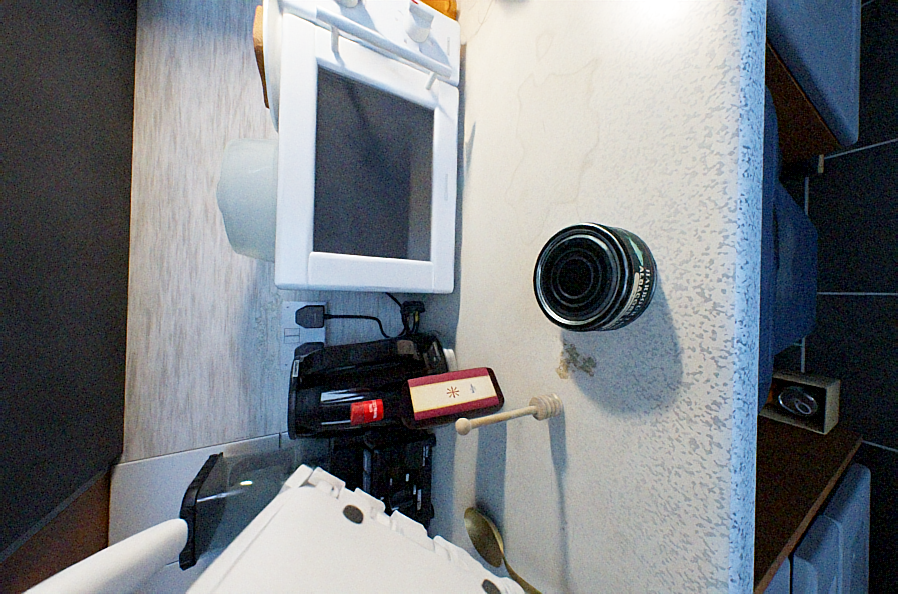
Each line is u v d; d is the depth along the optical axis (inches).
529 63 11.53
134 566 2.53
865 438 22.86
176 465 18.89
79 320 14.28
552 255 8.54
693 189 6.28
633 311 6.93
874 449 22.48
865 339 22.98
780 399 24.37
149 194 18.33
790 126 18.42
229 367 20.45
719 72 5.91
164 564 2.79
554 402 9.40
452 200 16.06
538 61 11.04
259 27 13.53
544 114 10.66
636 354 7.32
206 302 19.78
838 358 24.16
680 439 6.38
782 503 14.81
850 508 15.82
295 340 21.16
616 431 7.75
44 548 13.40
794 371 26.17
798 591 12.49
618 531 7.63
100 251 15.50
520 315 11.64
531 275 11.09
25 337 11.70
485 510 13.66
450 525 17.17
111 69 15.91
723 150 5.83
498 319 13.08
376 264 13.98
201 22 19.51
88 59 14.37
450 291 16.14
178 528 2.96
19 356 11.49
